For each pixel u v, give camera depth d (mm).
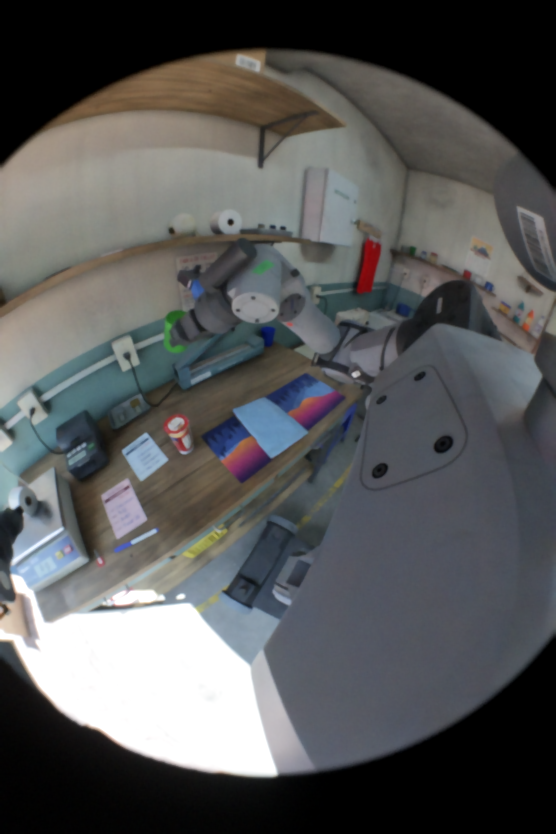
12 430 369
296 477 1288
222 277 252
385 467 67
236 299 241
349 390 829
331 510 1311
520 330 928
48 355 406
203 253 600
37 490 332
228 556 1078
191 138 245
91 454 469
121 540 387
